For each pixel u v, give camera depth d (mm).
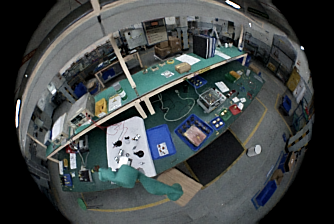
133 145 933
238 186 849
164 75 1040
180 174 771
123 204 952
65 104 3422
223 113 970
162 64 1160
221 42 4538
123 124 1101
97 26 177
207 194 950
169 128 1029
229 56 1176
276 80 1992
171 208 892
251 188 686
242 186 813
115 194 1086
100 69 2616
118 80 3252
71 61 3194
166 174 792
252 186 704
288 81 1389
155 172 755
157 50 3560
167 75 1026
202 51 1120
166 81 969
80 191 543
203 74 1493
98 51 3884
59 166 735
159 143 941
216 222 459
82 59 3622
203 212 723
